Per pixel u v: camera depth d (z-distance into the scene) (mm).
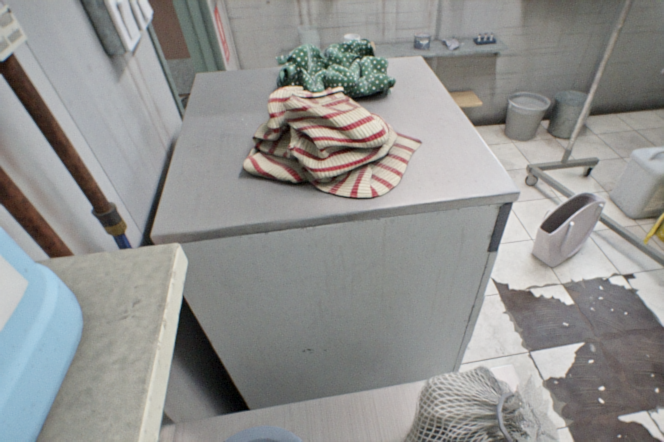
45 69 523
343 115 608
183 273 297
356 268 683
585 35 2626
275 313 733
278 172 630
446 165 668
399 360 955
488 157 685
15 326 189
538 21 2505
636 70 2884
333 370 932
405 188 625
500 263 2031
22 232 440
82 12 639
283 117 660
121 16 682
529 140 2852
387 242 650
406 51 2349
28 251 445
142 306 257
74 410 210
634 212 2226
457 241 679
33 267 211
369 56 930
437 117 783
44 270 226
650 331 1758
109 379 222
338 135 605
